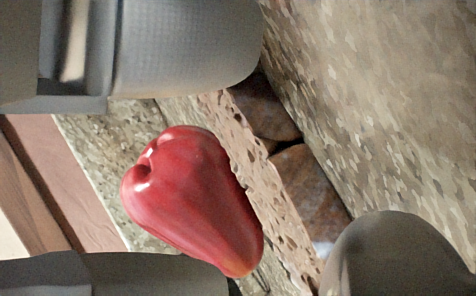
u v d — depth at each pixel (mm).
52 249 565
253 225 335
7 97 90
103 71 106
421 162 136
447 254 77
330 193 201
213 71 116
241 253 331
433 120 122
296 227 219
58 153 557
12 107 102
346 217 200
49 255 124
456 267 73
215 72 116
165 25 108
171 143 323
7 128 540
